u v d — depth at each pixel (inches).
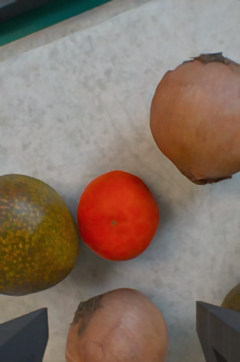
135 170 13.13
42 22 39.13
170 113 10.25
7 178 10.91
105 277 13.81
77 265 13.81
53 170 13.33
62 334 14.28
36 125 13.13
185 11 12.23
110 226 11.44
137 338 11.31
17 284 10.73
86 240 11.83
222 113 9.78
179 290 13.69
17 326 5.02
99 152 13.12
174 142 10.34
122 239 11.49
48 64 12.78
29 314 5.58
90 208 11.54
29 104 13.03
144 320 11.65
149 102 12.75
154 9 12.30
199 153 10.17
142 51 12.51
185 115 9.99
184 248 13.44
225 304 11.87
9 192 10.45
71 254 11.53
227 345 4.74
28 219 10.35
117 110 12.86
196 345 13.97
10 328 4.94
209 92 9.86
